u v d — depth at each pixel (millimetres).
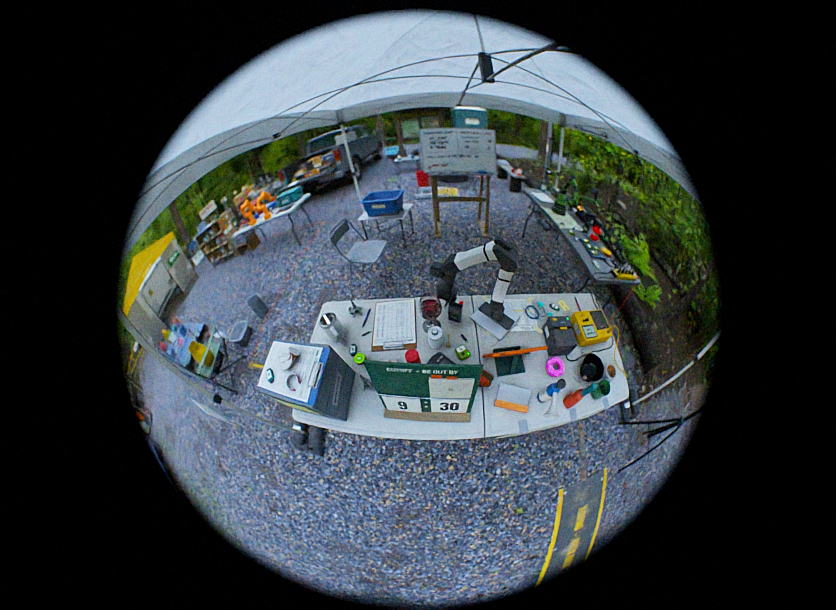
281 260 3097
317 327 1152
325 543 681
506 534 704
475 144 1894
